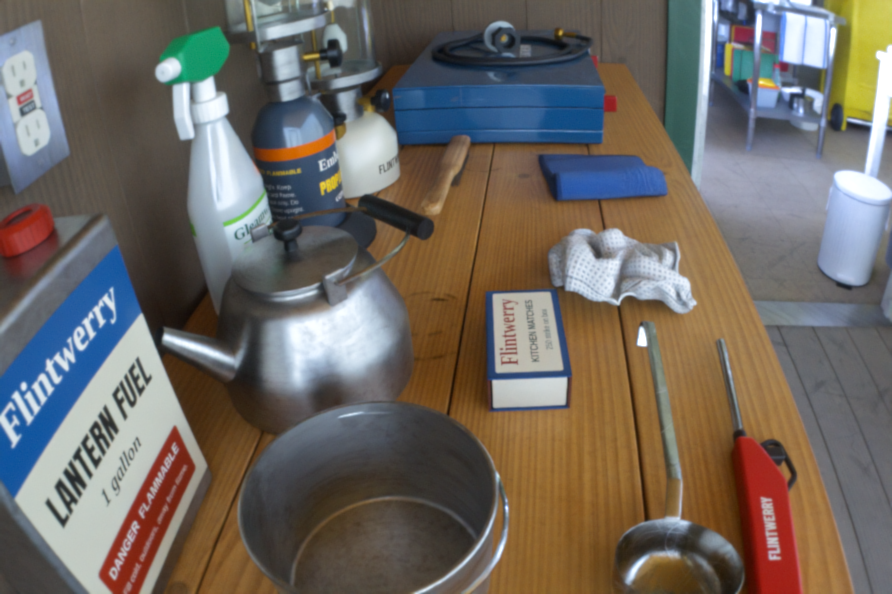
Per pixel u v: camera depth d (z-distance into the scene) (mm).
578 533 400
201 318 638
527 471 449
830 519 377
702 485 421
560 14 1426
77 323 293
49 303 270
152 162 582
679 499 373
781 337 1826
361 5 1290
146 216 580
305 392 459
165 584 368
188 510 409
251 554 297
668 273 583
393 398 511
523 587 370
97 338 312
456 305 625
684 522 366
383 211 540
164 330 423
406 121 969
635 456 451
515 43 1079
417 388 530
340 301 458
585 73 964
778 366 516
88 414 302
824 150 3200
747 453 414
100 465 310
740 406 481
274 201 684
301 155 650
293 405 465
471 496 388
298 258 469
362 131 815
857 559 1146
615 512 411
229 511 434
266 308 451
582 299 620
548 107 930
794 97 2982
